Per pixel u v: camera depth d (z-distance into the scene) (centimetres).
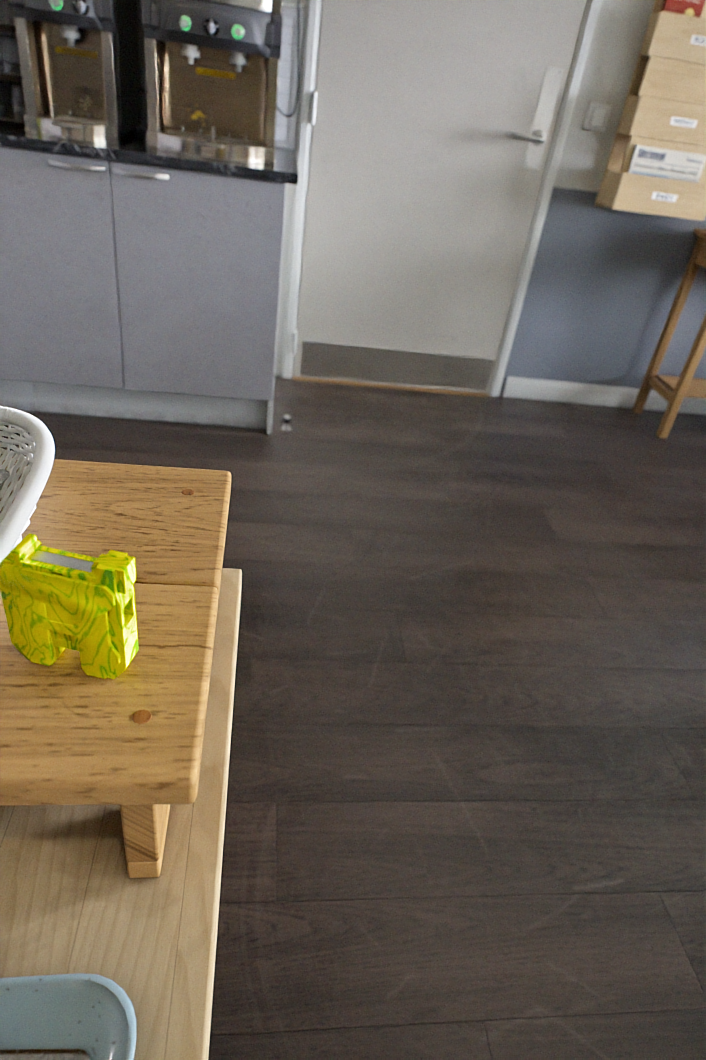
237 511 212.9
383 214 269.7
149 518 49.8
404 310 292.3
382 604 185.3
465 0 233.2
